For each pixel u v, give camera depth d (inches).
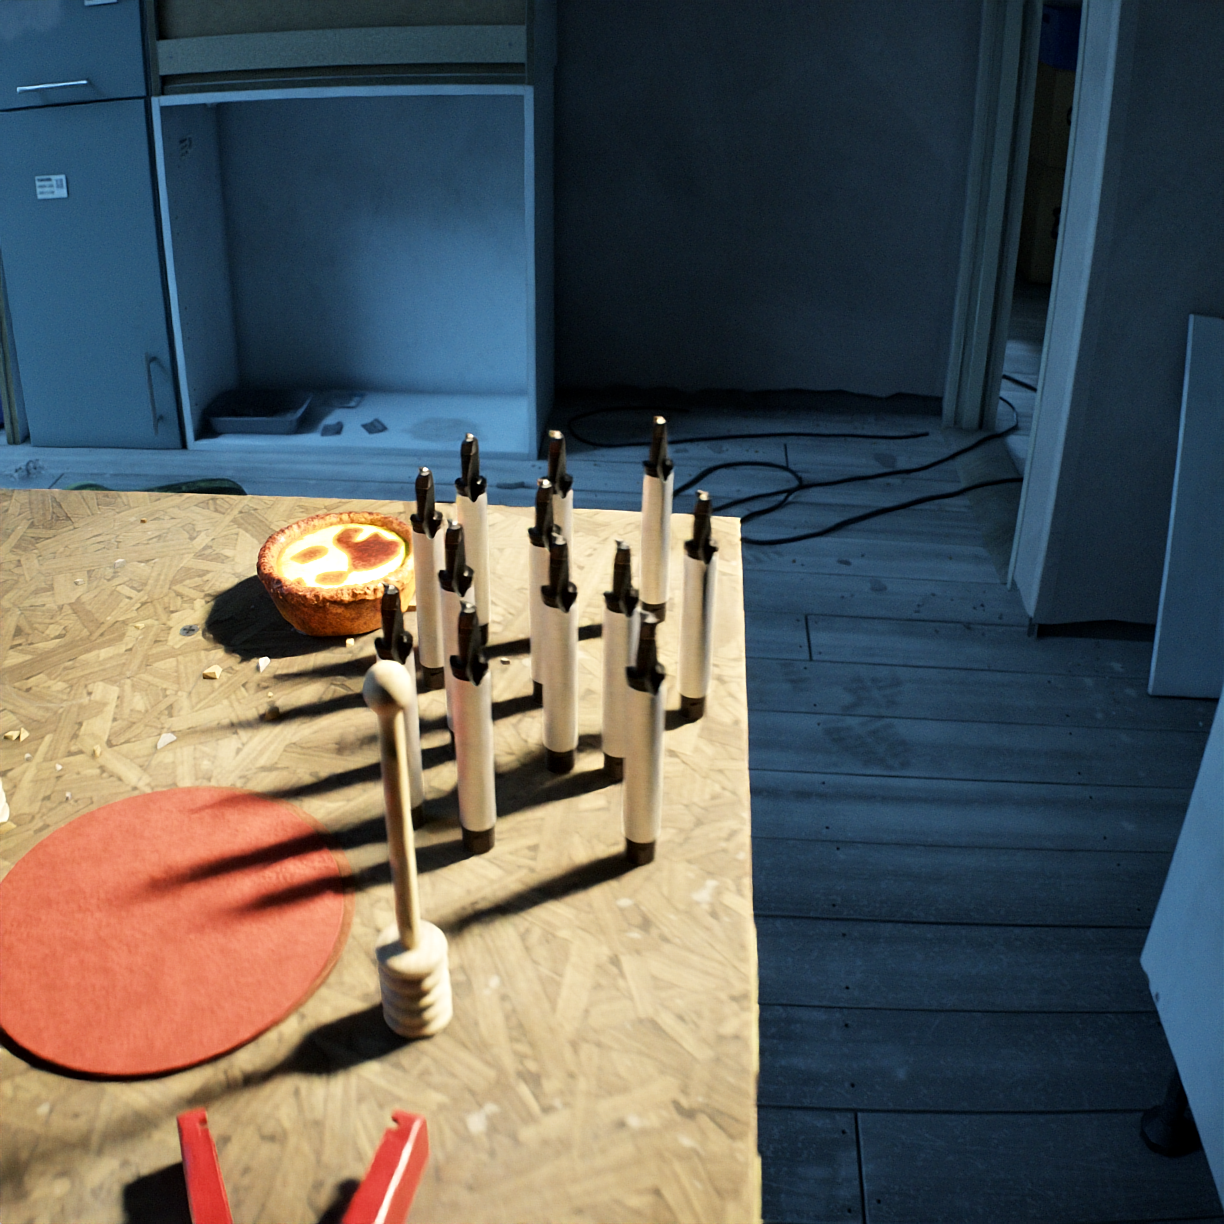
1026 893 59.95
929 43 96.69
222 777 17.40
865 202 103.63
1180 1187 44.90
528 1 84.95
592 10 98.06
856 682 75.77
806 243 105.83
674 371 112.42
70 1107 12.43
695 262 107.54
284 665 19.85
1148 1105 48.55
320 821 16.66
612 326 110.94
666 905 15.43
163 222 95.00
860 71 98.43
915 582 86.31
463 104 100.90
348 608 20.08
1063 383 73.72
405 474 100.16
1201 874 42.34
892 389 111.29
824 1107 49.45
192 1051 13.08
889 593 84.97
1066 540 76.66
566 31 99.06
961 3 94.81
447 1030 13.68
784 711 73.25
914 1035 52.51
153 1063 12.89
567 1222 11.61
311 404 108.92
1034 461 80.12
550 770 17.59
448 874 15.85
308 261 108.40
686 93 100.71
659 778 15.51
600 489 98.07
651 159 103.62
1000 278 103.24
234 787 17.11
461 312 109.60
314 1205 11.66
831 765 68.82
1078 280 70.59
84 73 89.60
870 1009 54.05
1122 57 62.55
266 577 20.35
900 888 60.44
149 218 94.95
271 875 15.54
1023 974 55.37
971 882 60.72
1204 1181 45.01
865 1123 48.65
